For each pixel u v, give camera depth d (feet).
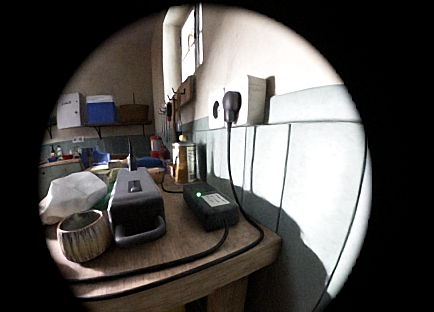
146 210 0.752
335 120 0.517
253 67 0.918
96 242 0.652
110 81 6.563
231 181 1.029
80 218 0.775
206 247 0.769
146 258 0.693
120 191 0.847
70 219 0.724
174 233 0.886
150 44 6.722
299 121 0.670
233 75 1.126
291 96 0.679
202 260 0.685
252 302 1.186
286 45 0.662
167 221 1.015
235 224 0.969
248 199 1.112
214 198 0.998
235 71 1.096
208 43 1.410
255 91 0.801
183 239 0.833
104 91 6.576
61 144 6.307
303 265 0.718
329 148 0.554
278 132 0.791
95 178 1.278
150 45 6.799
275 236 0.837
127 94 7.037
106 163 3.377
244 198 1.158
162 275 0.603
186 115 2.410
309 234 0.679
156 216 0.785
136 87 7.116
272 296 0.952
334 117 0.514
